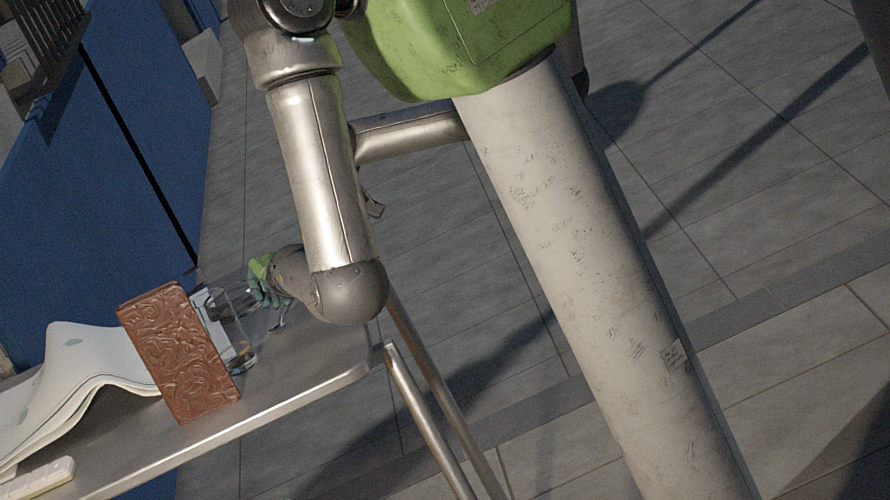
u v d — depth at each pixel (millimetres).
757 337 3814
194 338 2552
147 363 2561
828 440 3309
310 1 2200
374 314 2220
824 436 3328
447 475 2642
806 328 3752
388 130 2670
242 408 2549
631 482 3491
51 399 2781
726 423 2535
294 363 2620
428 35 2234
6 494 2596
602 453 3650
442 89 2312
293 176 2212
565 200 2364
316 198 2197
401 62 2300
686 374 2468
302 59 2181
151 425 2649
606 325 2422
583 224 2376
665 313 2450
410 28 2234
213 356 2562
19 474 2709
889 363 3467
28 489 2589
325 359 2579
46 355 2973
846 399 3415
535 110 2327
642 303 2423
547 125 2335
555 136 2341
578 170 2361
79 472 2605
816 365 3591
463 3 2261
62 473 2587
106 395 2864
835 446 3279
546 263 2413
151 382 2779
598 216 2381
